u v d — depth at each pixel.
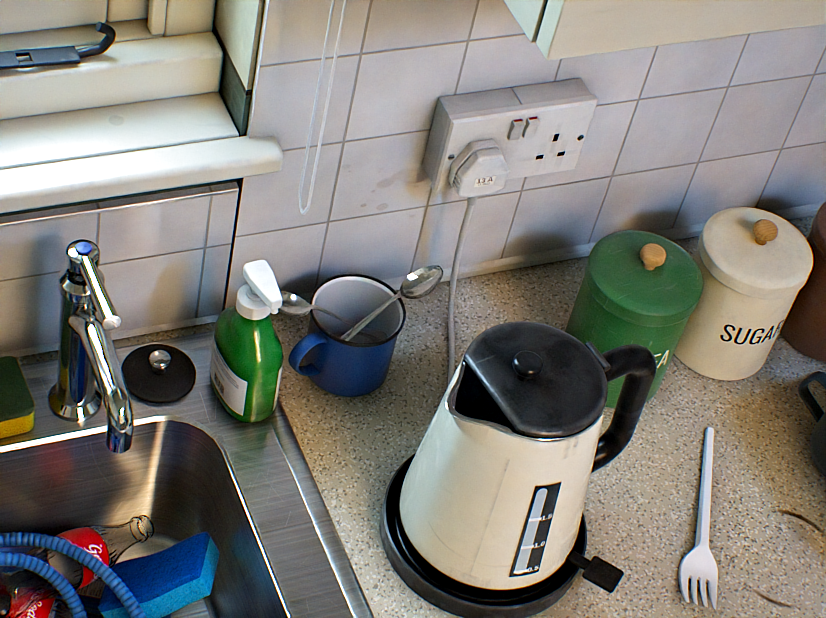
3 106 1.451
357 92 1.509
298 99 1.488
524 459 1.369
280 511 1.524
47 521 1.608
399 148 1.583
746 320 1.660
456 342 1.699
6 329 1.562
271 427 1.586
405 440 1.605
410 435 1.610
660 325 1.586
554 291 1.769
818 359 1.763
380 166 1.591
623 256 1.610
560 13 1.097
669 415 1.682
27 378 1.576
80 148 1.457
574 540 1.497
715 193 1.821
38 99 1.460
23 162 1.435
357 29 1.454
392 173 1.604
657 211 1.805
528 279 1.774
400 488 1.546
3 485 1.551
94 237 1.518
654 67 1.635
